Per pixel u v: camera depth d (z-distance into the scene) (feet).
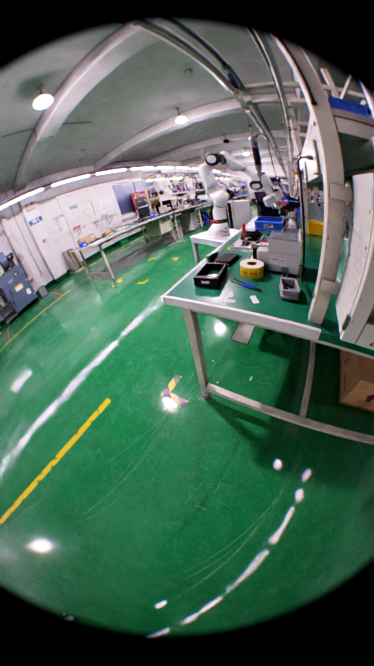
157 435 3.244
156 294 7.643
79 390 4.591
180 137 11.851
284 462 2.135
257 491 1.913
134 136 9.461
